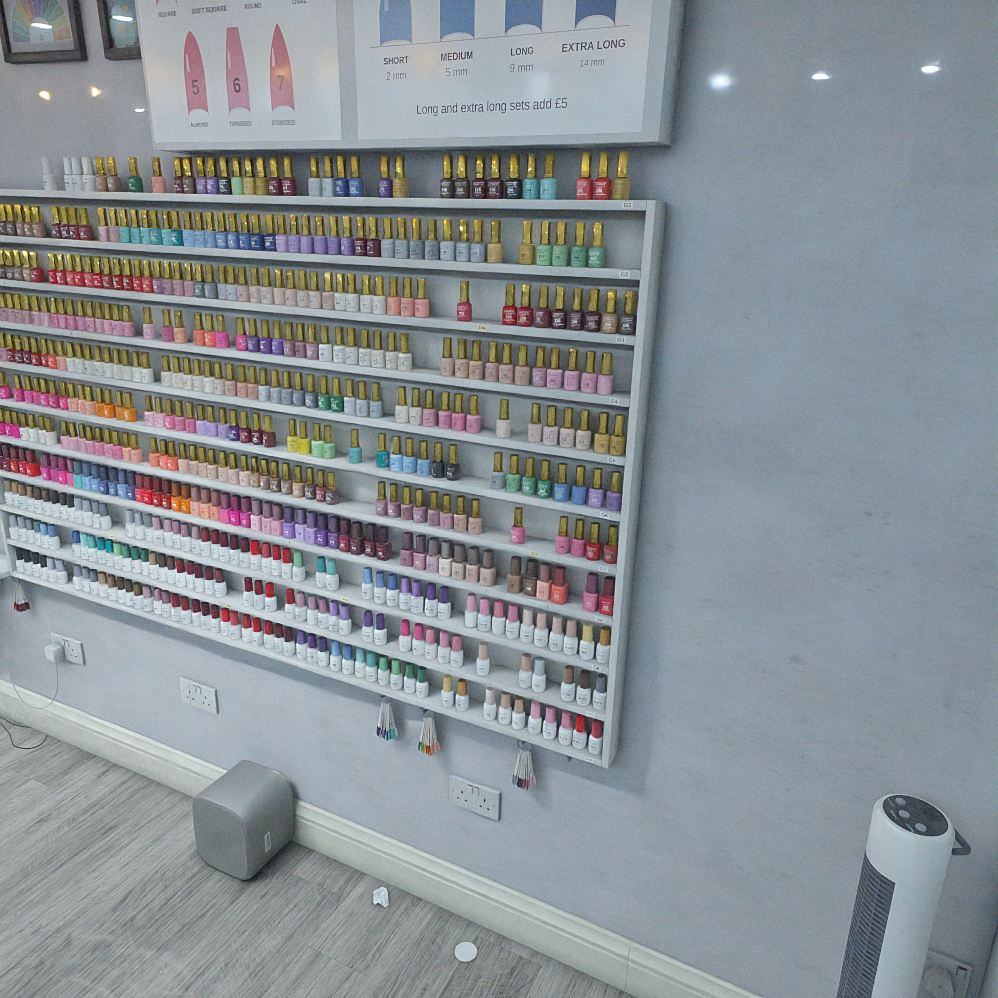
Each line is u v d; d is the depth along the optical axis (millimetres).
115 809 2531
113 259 2010
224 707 2416
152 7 1701
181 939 2087
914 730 1491
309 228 1721
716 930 1822
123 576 2336
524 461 1700
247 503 2044
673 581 1626
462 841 2114
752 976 1812
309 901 2205
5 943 2075
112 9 1851
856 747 1550
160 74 1741
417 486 1849
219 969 2007
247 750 2424
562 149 1482
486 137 1449
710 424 1500
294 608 2077
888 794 1548
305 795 2358
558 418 1635
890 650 1469
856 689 1518
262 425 2016
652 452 1568
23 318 2222
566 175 1492
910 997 1439
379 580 1907
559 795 1920
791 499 1472
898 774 1528
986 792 1465
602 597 1638
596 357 1561
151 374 2076
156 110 1774
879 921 1432
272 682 2284
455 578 1792
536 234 1546
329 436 1856
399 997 1944
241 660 2319
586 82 1344
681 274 1448
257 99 1647
